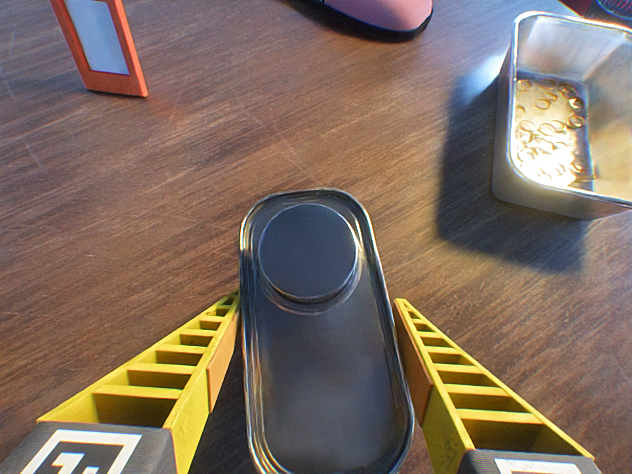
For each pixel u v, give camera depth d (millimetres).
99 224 333
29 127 383
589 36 374
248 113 395
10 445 255
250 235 135
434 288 308
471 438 80
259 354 115
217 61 431
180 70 424
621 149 334
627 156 325
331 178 358
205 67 426
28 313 296
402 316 122
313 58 435
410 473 249
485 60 436
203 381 86
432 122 391
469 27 463
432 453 86
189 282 309
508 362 282
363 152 372
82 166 362
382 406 109
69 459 60
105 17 351
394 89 413
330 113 396
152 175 357
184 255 320
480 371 94
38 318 294
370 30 444
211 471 249
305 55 437
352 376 113
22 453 61
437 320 296
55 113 392
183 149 372
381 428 106
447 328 293
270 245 114
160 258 318
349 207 140
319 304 119
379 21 431
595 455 255
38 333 289
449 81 419
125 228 331
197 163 364
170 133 381
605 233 333
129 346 285
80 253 320
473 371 94
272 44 445
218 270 314
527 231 333
